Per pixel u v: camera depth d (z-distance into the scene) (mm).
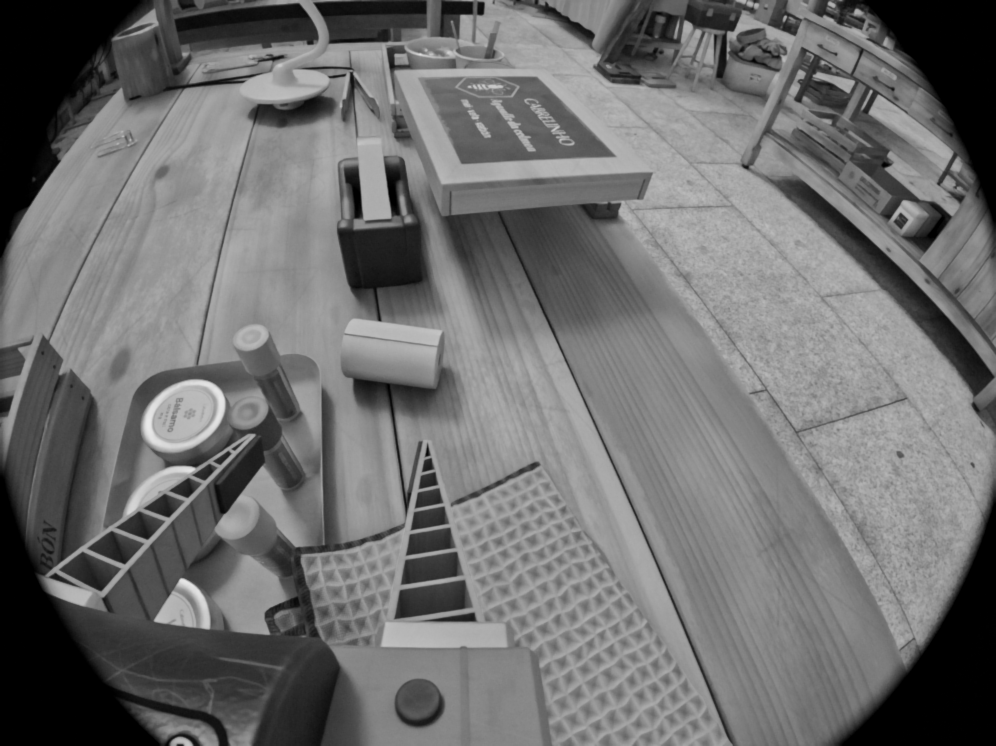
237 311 316
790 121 3122
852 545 1066
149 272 334
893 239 1685
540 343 325
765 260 1841
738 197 2178
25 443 184
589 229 424
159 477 209
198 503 121
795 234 2019
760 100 3352
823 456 1237
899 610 955
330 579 192
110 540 100
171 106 539
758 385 1386
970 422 1380
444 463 258
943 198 2729
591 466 266
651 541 240
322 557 199
